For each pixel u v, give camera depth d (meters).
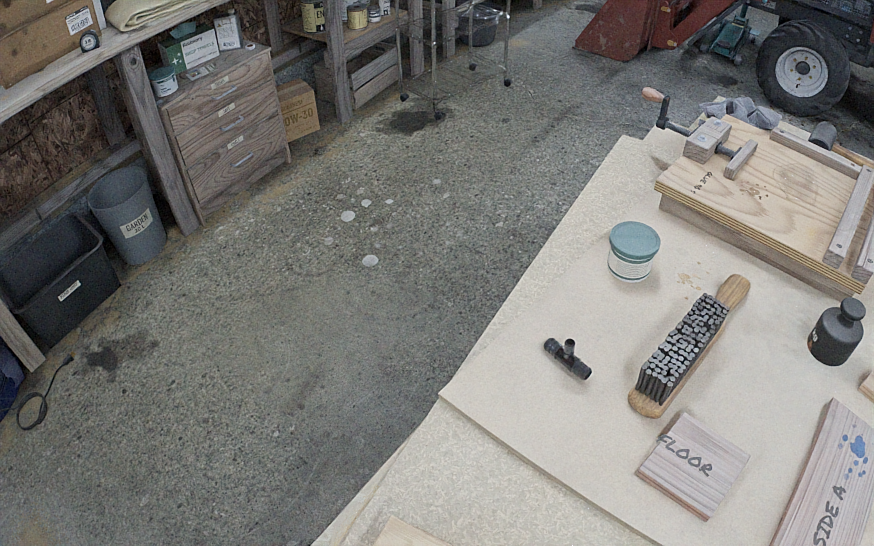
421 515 0.573
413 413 1.706
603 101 3.309
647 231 0.859
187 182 1.987
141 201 1.827
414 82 3.051
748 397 0.730
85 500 1.212
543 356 0.742
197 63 1.985
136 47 1.546
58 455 1.280
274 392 1.664
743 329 0.818
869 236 0.866
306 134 2.737
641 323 0.805
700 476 0.618
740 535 0.585
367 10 2.796
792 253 0.871
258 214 2.261
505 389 0.697
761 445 0.677
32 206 1.666
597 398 0.705
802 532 0.573
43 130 1.653
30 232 1.662
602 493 0.610
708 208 0.920
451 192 2.525
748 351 0.789
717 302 0.751
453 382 0.694
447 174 2.619
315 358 1.791
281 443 1.540
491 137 2.888
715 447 0.649
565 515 0.599
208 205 2.184
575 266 0.872
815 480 0.624
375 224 2.312
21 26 1.167
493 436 0.653
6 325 1.315
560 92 3.330
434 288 2.101
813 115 3.586
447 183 2.569
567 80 3.458
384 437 1.627
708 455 0.640
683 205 0.966
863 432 0.680
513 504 0.601
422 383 1.793
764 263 0.931
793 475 0.648
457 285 2.127
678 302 0.843
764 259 0.928
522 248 2.319
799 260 0.870
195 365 1.669
